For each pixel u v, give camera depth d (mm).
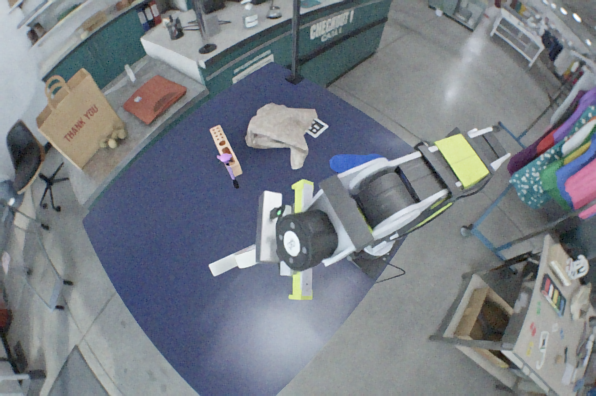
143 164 755
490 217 1612
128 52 1722
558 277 626
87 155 789
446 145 270
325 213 260
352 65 2037
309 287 348
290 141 752
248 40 932
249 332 578
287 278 635
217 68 948
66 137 638
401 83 2136
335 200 230
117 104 944
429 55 2462
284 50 1208
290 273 354
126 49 1676
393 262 1466
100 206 689
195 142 791
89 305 1242
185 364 530
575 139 634
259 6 1080
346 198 228
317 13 1116
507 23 3802
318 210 265
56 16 851
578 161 578
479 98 2211
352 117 853
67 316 1176
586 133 541
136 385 1076
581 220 1192
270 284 628
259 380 529
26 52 791
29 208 1481
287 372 541
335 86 2043
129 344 1183
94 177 781
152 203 701
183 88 940
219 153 775
